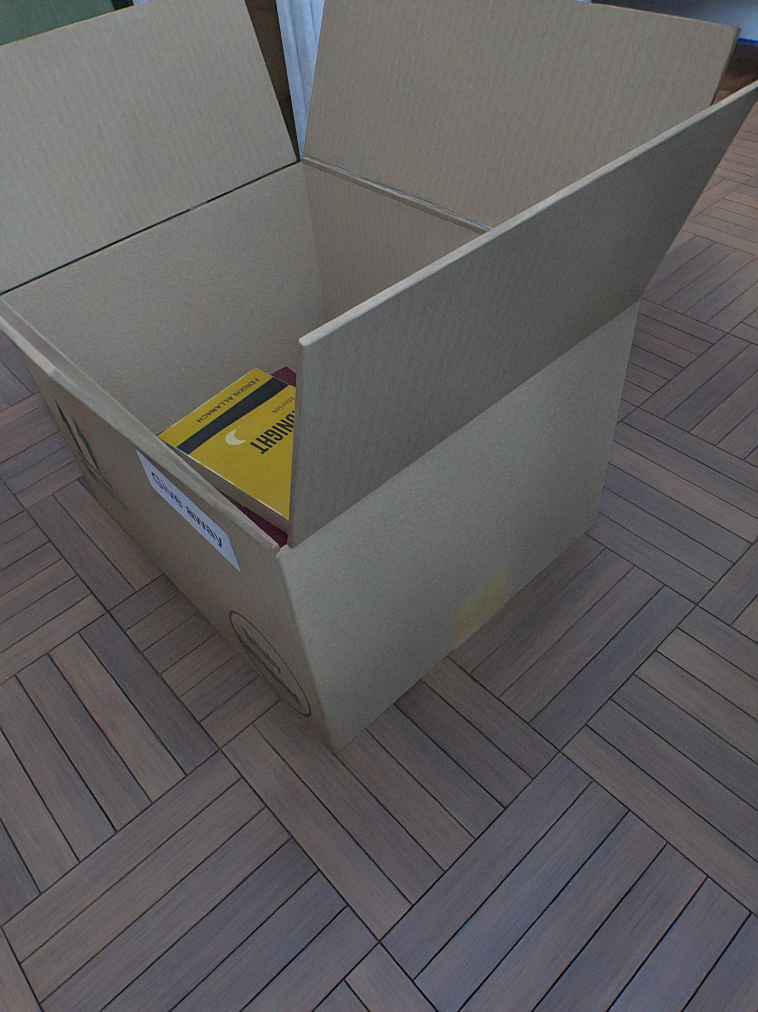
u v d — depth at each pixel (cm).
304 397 22.8
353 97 54.4
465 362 30.2
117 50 49.5
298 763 46.3
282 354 69.2
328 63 55.3
